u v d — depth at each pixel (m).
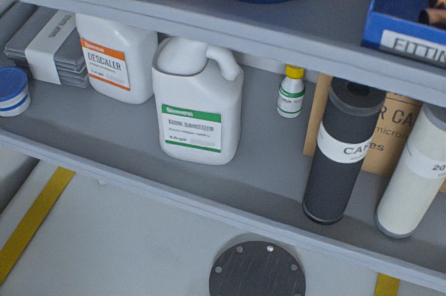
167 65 0.667
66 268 1.035
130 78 0.824
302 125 0.851
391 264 0.670
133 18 0.508
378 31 0.443
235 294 0.990
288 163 0.799
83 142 0.824
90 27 0.770
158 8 0.486
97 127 0.845
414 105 0.656
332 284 1.018
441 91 0.435
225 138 0.742
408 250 0.700
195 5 0.510
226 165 0.796
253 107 0.876
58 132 0.838
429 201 0.643
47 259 1.047
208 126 0.720
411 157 0.594
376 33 0.445
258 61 0.931
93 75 0.860
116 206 1.136
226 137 0.741
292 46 0.462
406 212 0.659
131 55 0.786
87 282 1.016
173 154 0.790
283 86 0.822
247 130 0.843
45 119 0.857
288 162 0.800
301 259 1.055
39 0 0.537
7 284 1.007
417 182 0.609
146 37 0.787
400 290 1.007
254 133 0.839
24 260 1.044
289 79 0.807
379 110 0.551
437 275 0.657
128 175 0.762
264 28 0.460
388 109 0.678
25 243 1.064
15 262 1.037
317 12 0.505
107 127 0.845
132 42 0.767
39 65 0.880
